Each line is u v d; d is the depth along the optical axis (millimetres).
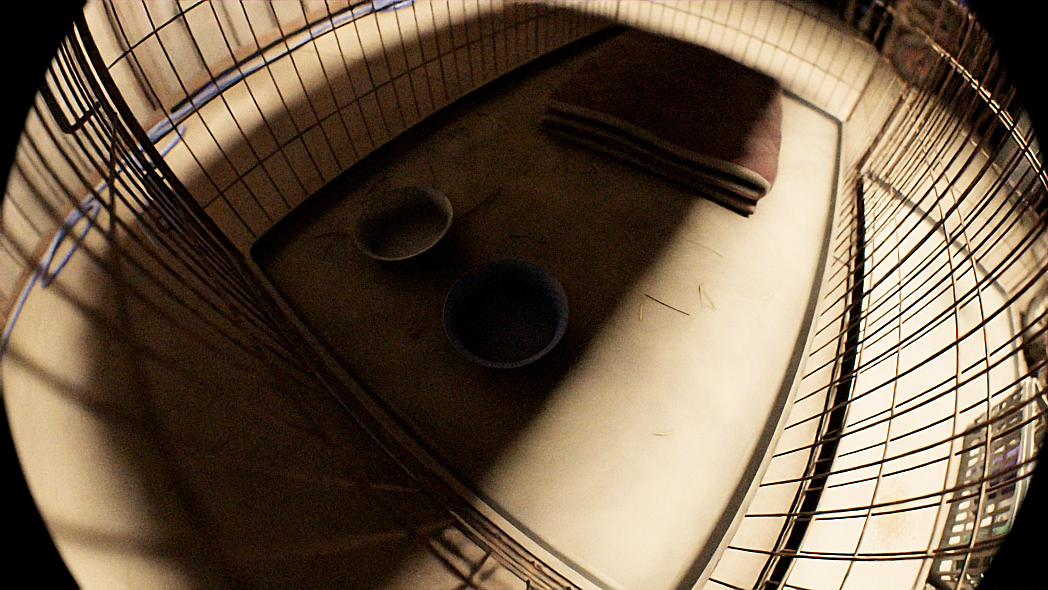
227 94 928
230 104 872
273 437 375
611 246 498
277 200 594
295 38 1172
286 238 521
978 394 339
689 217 529
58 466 283
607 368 407
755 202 518
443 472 326
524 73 770
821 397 390
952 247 516
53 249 579
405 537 326
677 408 380
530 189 560
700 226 519
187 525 301
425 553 318
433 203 513
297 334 370
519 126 654
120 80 659
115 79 636
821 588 255
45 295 503
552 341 381
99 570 212
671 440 362
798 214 539
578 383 399
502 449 362
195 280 502
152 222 598
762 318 436
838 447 232
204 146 745
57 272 534
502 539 274
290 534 317
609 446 362
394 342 426
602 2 1204
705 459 349
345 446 210
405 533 147
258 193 610
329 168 633
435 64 860
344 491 348
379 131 691
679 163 545
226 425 378
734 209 540
